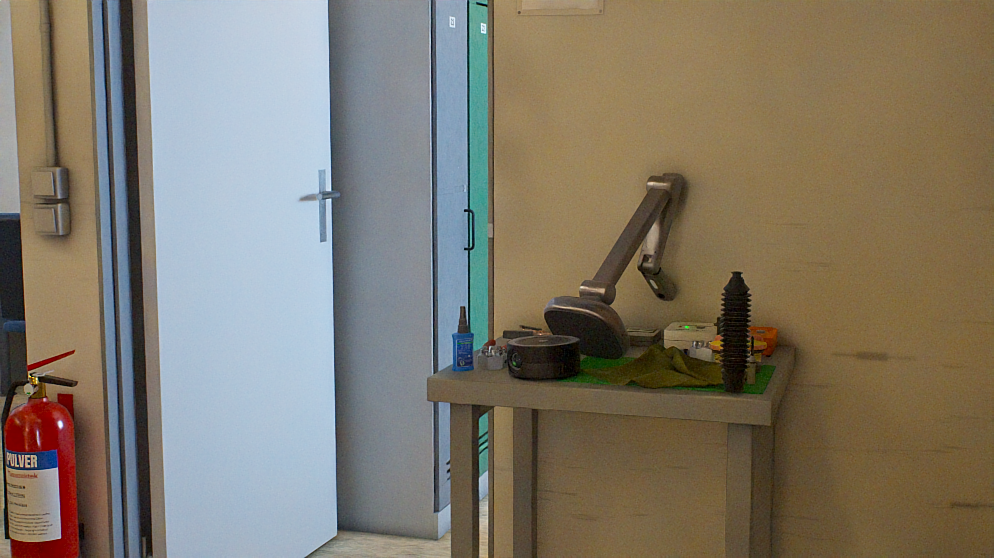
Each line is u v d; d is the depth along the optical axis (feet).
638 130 7.937
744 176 7.777
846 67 7.519
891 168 7.514
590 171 8.062
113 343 9.403
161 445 9.748
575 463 8.337
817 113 7.601
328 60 12.065
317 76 11.869
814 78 7.581
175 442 9.904
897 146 7.488
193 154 9.967
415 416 12.521
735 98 7.735
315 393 12.109
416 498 12.629
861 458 7.778
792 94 7.631
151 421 9.751
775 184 7.727
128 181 9.860
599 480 8.301
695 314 7.974
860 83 7.506
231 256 10.567
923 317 7.565
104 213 9.233
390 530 12.760
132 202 9.923
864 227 7.602
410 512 12.669
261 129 10.940
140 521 9.838
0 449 16.006
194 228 10.026
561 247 8.182
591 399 6.603
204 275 10.192
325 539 12.445
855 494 7.816
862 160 7.558
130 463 9.677
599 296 7.237
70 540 9.210
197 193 10.045
